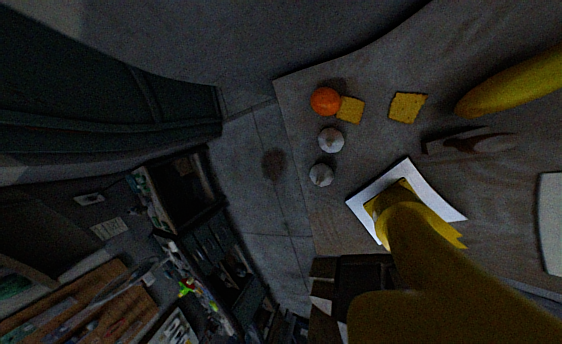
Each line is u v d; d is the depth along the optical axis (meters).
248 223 1.868
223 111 1.449
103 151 0.678
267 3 0.149
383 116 0.286
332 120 0.338
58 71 0.633
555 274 0.284
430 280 0.151
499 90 0.197
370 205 0.348
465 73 0.226
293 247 1.722
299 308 2.295
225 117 1.464
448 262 0.156
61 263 1.034
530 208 0.260
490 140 0.193
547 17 0.206
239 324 1.585
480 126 0.228
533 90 0.191
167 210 1.154
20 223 0.971
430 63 0.232
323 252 0.485
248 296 1.788
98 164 0.714
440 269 0.152
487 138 0.194
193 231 1.345
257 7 0.150
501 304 0.130
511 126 0.232
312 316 1.315
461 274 0.146
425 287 0.153
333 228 0.437
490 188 0.261
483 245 0.298
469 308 0.131
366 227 0.376
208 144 1.683
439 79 0.234
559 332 0.124
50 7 0.138
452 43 0.222
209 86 1.342
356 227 0.405
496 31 0.213
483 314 0.127
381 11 0.218
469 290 0.137
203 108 1.282
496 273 0.311
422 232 0.196
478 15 0.213
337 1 0.175
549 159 0.237
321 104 0.275
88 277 1.081
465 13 0.215
